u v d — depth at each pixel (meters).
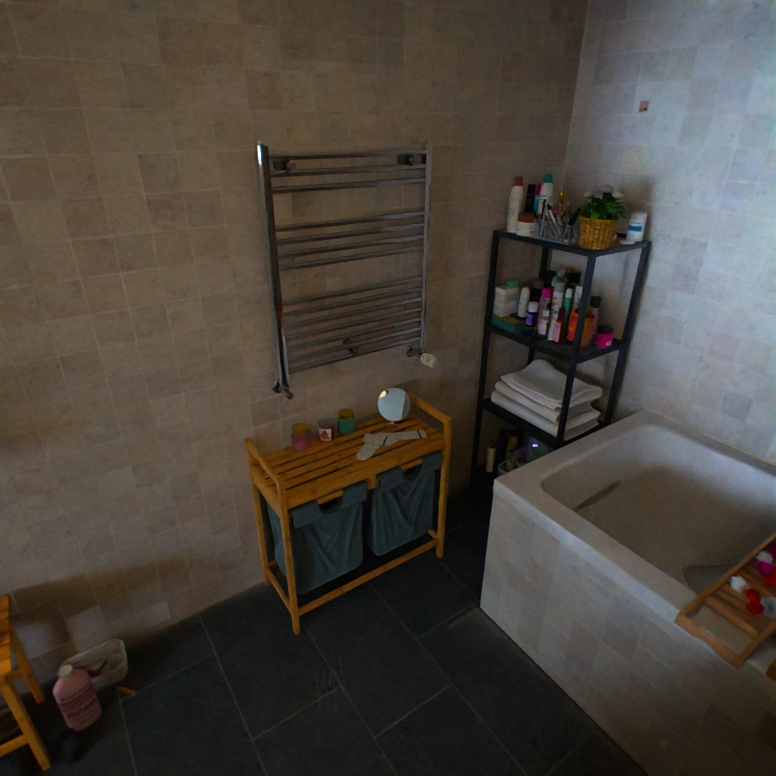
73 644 1.871
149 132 1.414
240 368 1.829
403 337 2.199
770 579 1.403
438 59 1.808
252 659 1.946
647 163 2.047
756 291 1.847
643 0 1.912
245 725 1.735
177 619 2.091
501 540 1.921
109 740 1.691
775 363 1.854
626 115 2.068
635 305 2.158
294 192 1.629
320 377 2.036
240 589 2.218
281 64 1.534
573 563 1.643
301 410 2.045
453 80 1.873
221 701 1.805
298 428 2.011
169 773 1.606
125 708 1.783
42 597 1.740
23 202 1.320
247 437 1.953
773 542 1.566
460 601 2.183
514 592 1.935
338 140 1.717
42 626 1.779
